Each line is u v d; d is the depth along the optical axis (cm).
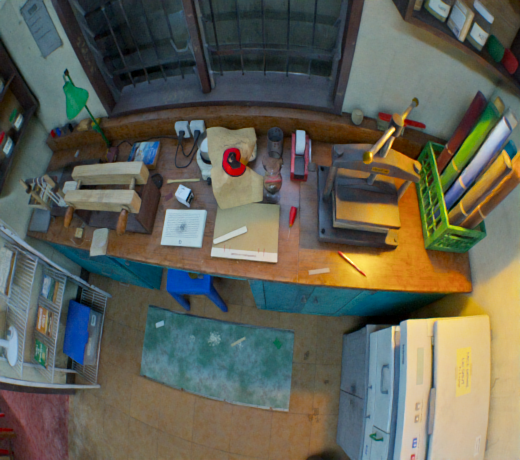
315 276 91.7
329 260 93.4
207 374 159.8
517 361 45.7
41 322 111.5
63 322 148.8
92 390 153.7
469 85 67.7
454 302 99.5
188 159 112.4
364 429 95.9
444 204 76.8
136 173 85.2
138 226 100.8
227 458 139.9
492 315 67.2
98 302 171.9
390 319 164.5
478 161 58.7
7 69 60.7
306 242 96.2
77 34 70.2
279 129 103.3
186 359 163.5
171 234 99.1
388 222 81.3
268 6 168.1
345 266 92.2
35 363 109.5
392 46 70.7
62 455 128.3
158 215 103.7
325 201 96.3
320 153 109.6
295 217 99.8
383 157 70.1
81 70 85.7
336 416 145.9
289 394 153.3
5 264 74.9
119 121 111.3
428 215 95.7
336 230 92.9
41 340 119.8
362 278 90.3
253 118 106.0
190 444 143.2
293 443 141.9
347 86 91.8
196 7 74.2
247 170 96.3
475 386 57.1
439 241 83.6
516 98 47.4
